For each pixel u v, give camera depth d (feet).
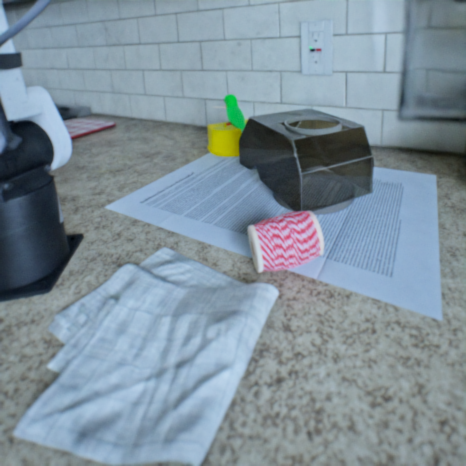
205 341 0.693
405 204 1.359
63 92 3.750
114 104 3.338
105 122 2.979
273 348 0.735
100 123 2.944
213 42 2.580
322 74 2.184
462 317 0.799
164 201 1.467
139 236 1.198
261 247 0.922
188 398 0.588
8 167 0.880
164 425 0.556
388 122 2.056
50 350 0.752
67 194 1.567
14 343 0.774
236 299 0.808
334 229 1.200
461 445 0.553
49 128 1.034
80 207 1.433
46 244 0.979
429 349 0.719
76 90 3.624
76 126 2.856
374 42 2.000
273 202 1.426
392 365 0.687
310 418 0.596
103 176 1.779
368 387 0.645
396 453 0.544
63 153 1.056
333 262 1.018
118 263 1.048
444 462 0.532
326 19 2.114
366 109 2.111
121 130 2.775
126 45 3.079
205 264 1.032
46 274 0.983
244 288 0.851
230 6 2.441
